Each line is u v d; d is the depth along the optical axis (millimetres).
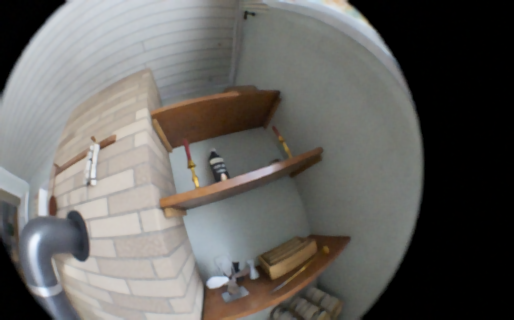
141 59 619
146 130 442
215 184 370
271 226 603
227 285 340
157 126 534
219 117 649
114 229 303
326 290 264
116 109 516
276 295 226
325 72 241
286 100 547
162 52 630
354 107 189
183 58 732
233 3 317
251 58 639
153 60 666
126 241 291
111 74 607
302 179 608
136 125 454
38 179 765
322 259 265
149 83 619
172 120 570
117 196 346
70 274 183
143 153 401
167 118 548
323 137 394
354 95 167
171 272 260
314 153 398
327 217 422
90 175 338
